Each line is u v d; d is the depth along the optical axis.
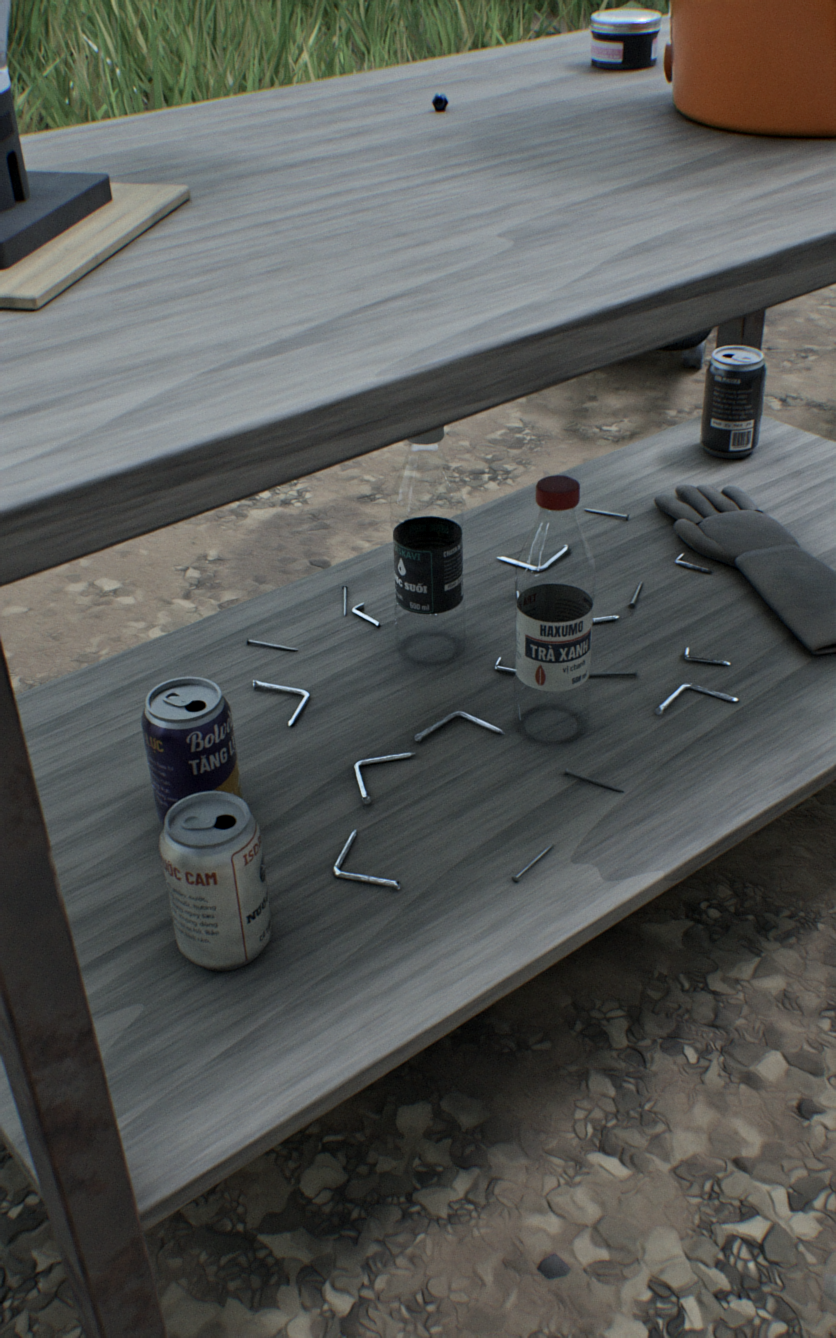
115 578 1.892
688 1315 0.983
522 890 1.001
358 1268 1.022
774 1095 1.139
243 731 1.174
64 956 0.660
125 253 0.778
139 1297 0.816
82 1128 0.720
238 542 1.967
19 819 0.608
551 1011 1.222
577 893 0.996
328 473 2.145
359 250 0.769
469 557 1.413
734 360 1.536
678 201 0.829
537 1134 1.115
